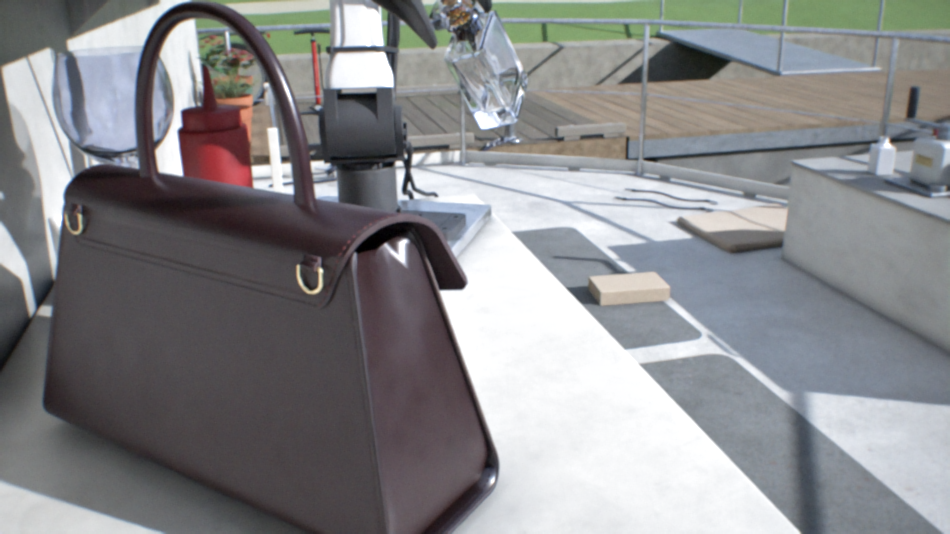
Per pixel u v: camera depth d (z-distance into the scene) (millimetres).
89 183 475
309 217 394
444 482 422
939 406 1960
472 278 779
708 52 8626
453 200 1033
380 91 791
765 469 1737
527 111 5881
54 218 607
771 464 1754
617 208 3574
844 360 2198
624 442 511
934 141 2390
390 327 396
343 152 815
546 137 5014
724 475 476
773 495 1652
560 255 3021
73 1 962
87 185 474
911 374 2115
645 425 529
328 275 376
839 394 2028
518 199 3735
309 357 391
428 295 419
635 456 496
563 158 4220
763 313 2500
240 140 651
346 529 394
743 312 2510
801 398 2015
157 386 456
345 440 386
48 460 501
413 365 405
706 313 2509
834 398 2010
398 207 884
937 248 2227
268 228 397
